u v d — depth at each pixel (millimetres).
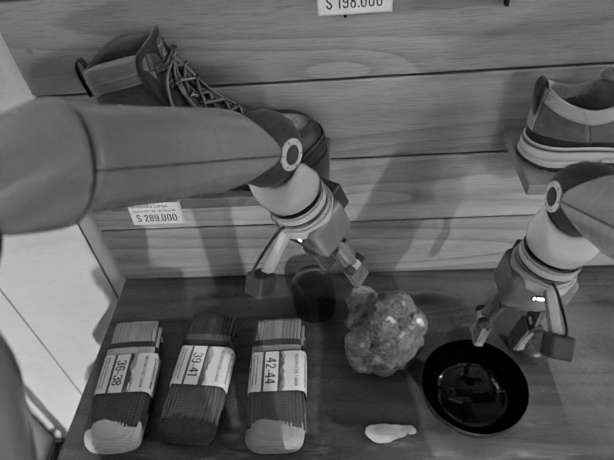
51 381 1380
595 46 678
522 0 641
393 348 766
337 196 568
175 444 787
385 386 828
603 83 666
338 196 570
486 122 763
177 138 356
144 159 334
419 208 883
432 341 881
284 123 457
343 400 816
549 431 755
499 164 814
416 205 879
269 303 969
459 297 943
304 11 659
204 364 838
